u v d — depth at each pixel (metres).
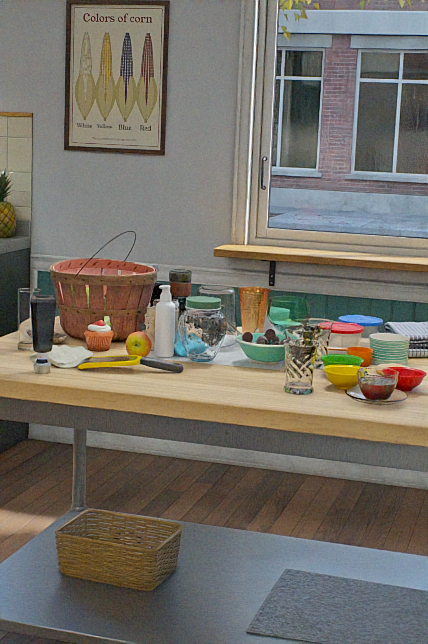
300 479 4.673
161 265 4.782
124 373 2.661
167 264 4.793
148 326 2.918
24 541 3.877
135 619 2.745
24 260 4.911
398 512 4.321
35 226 4.941
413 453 2.373
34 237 4.951
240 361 2.841
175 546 3.021
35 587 2.906
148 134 4.723
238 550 3.211
